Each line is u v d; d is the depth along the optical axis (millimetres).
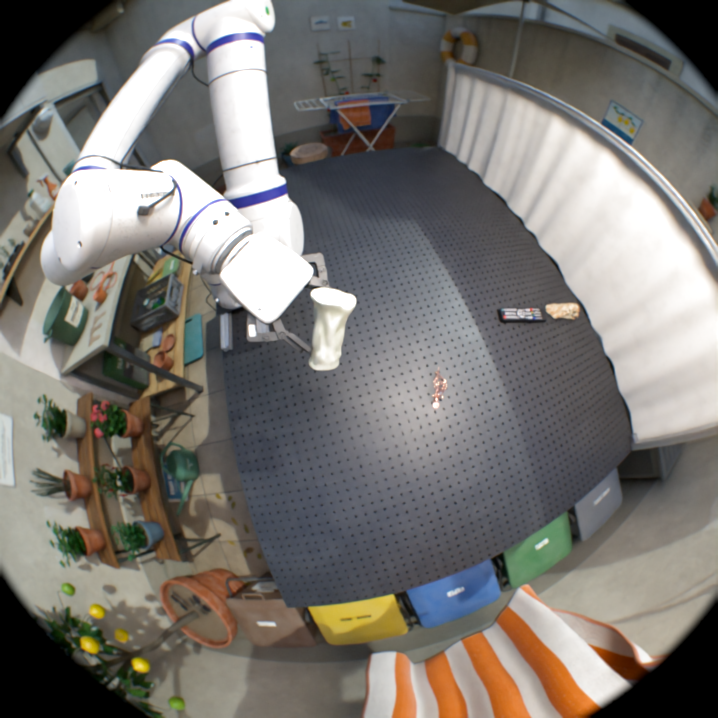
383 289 765
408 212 911
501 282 770
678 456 583
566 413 590
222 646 434
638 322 486
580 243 650
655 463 664
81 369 764
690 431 255
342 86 1755
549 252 821
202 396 1417
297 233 576
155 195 160
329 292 325
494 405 617
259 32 173
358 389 649
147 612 377
